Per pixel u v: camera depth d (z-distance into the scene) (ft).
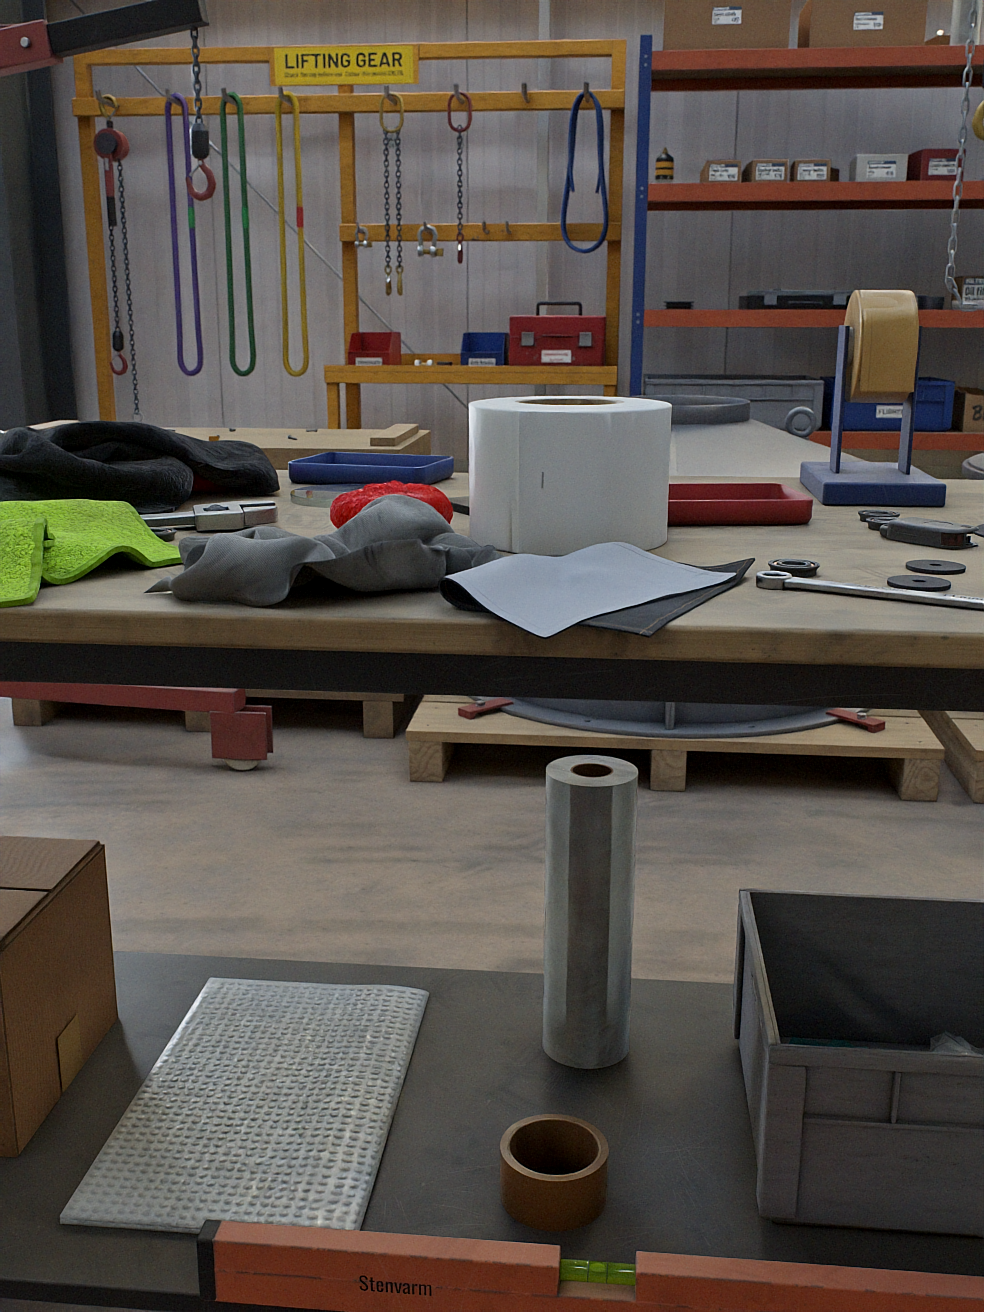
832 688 2.615
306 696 9.780
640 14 15.564
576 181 16.115
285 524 3.579
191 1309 3.311
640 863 7.607
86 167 15.825
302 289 15.504
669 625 2.455
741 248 16.112
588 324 14.607
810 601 2.647
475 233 15.421
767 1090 3.409
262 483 4.077
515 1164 3.549
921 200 15.033
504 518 3.155
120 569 2.961
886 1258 3.423
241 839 7.943
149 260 16.906
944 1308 3.055
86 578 2.862
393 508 2.906
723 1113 4.038
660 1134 3.935
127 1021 4.554
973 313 13.992
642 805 8.495
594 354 14.683
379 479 4.300
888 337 3.892
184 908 7.030
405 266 16.589
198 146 9.518
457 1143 3.892
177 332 15.791
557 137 16.009
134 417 17.455
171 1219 3.529
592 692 2.669
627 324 16.485
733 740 8.629
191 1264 3.398
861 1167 3.455
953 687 2.588
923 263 15.937
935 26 15.269
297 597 2.677
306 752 9.499
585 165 16.057
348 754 9.458
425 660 2.689
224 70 16.217
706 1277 3.105
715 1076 4.233
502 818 8.276
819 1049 3.374
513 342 14.743
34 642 2.770
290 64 15.269
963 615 2.528
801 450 9.217
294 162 16.408
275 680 2.734
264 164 16.452
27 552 2.723
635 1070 4.265
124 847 7.823
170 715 10.357
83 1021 4.290
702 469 8.670
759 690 2.631
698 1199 3.648
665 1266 3.139
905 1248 3.459
